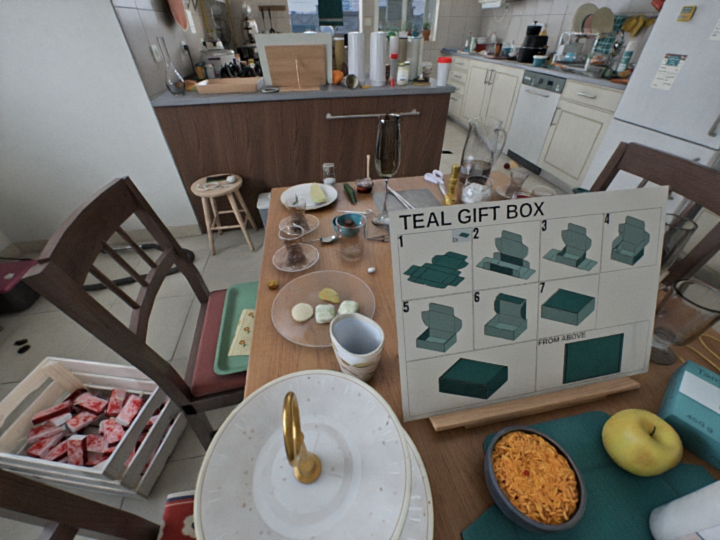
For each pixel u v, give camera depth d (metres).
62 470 0.837
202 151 1.881
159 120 1.734
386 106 1.911
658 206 0.429
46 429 1.020
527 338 0.435
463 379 0.431
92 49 1.486
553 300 0.430
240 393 0.828
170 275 1.864
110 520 0.471
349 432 0.301
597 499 0.367
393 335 0.572
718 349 0.537
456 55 4.145
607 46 2.433
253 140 1.896
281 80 1.852
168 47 1.970
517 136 3.168
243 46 3.244
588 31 2.561
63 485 0.987
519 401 0.448
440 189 1.067
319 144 1.984
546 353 0.446
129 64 1.551
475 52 3.915
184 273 0.995
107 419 1.114
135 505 0.962
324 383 0.331
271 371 0.514
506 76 3.216
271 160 1.992
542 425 0.438
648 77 1.795
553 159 2.730
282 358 0.534
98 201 0.690
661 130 1.765
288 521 0.246
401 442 0.281
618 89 2.074
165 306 1.659
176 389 0.751
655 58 1.743
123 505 0.961
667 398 0.451
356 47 1.787
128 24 1.515
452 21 4.383
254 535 0.236
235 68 2.304
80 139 1.717
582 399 0.446
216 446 0.279
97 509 0.456
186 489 0.998
